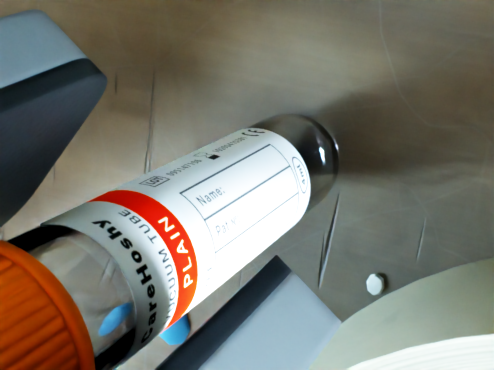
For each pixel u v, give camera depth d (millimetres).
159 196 75
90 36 125
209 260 76
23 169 66
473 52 103
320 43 111
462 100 105
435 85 106
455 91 105
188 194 78
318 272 120
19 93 55
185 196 77
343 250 117
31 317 53
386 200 113
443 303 99
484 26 102
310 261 120
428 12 104
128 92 125
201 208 77
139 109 125
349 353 98
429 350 88
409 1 105
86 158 131
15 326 52
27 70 57
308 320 57
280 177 92
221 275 80
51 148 67
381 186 113
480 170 107
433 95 107
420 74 107
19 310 53
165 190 76
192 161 85
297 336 56
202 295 78
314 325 57
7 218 74
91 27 125
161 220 72
